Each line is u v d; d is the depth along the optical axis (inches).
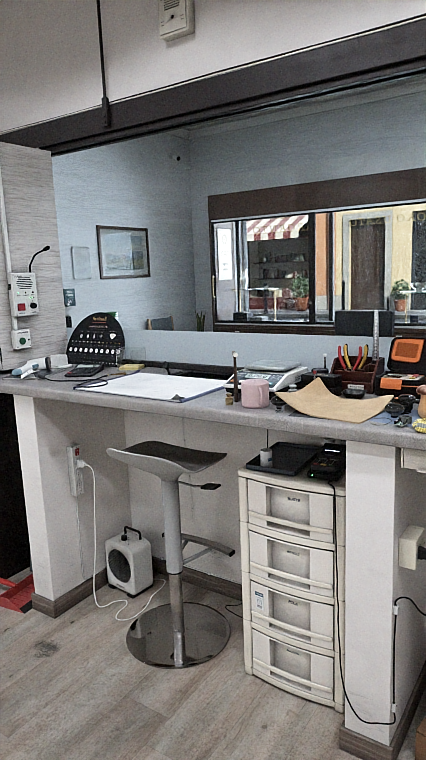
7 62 102.46
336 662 68.95
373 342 72.04
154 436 99.78
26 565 108.43
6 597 97.51
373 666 61.01
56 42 95.08
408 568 58.78
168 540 82.81
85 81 93.08
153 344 96.28
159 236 274.63
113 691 75.44
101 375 90.19
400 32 64.79
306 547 68.05
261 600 73.50
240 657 81.07
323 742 65.98
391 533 57.10
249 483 71.51
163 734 68.06
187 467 76.65
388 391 66.87
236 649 82.82
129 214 256.02
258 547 72.31
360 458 57.53
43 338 100.65
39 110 100.13
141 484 103.76
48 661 81.88
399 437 53.24
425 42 63.55
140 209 261.90
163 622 89.06
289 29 72.66
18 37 99.80
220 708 71.75
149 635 86.03
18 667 80.87
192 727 68.93
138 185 259.61
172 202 281.09
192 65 81.45
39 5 95.72
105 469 100.01
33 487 89.60
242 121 266.20
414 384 65.33
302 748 65.27
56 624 90.56
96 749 66.29
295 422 59.23
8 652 84.22
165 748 66.04
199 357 91.31
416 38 63.98
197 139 284.53
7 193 92.44
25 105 101.86
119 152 247.94
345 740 64.22
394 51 65.50
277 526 70.62
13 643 86.26
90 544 98.23
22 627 90.14
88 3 89.88
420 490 65.48
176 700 73.40
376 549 58.34
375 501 57.45
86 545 97.44
